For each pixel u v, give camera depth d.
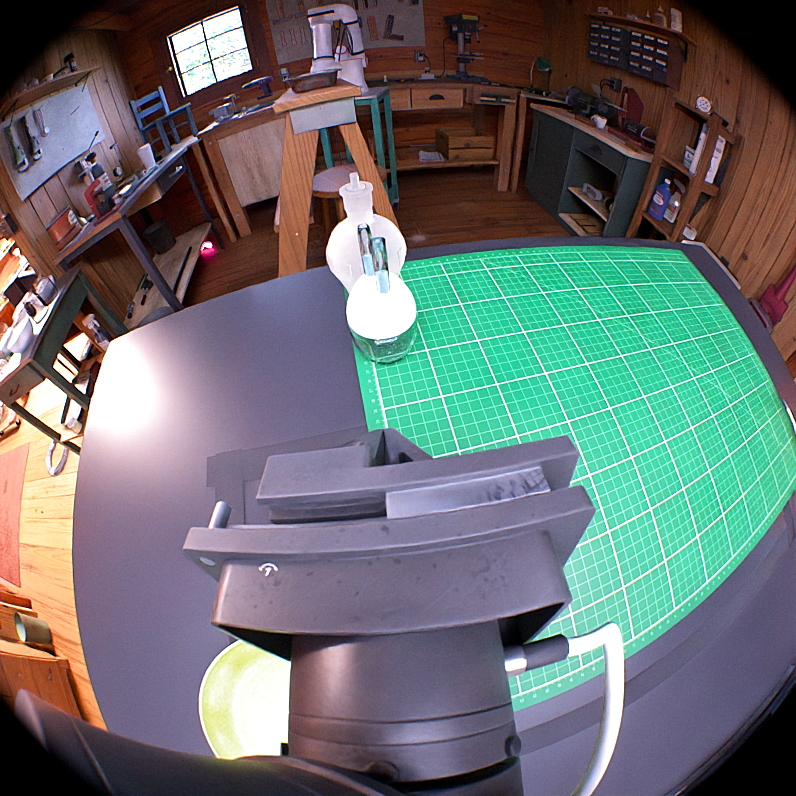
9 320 1.457
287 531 0.070
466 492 0.076
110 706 0.115
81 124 0.625
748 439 0.211
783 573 0.115
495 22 1.125
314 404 0.282
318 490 0.080
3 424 1.327
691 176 0.742
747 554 0.151
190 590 0.202
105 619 0.176
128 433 0.282
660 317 0.305
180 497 0.245
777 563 0.127
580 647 0.068
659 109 0.819
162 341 0.347
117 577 0.202
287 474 0.086
